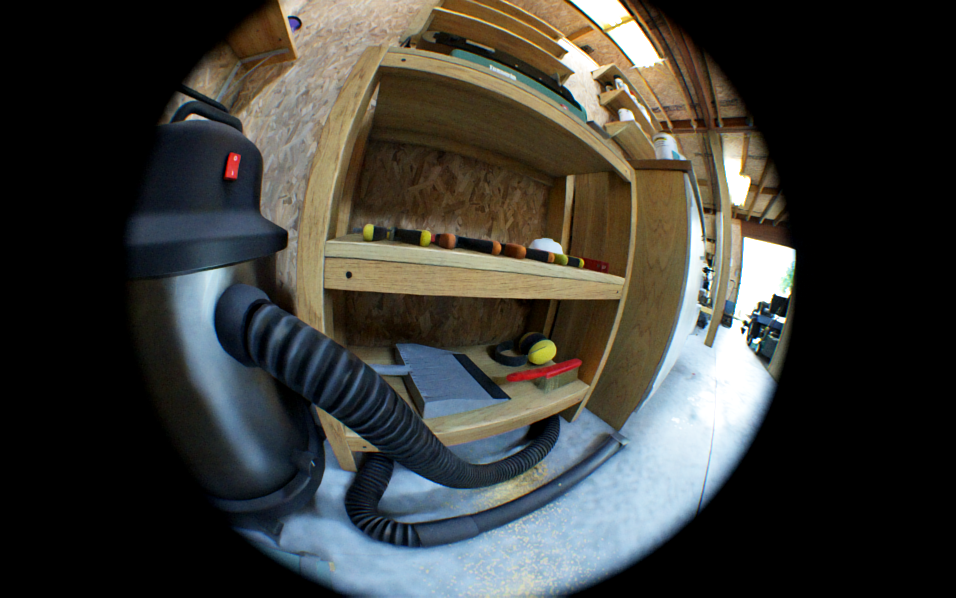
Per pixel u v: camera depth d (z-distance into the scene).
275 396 0.185
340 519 0.148
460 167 0.620
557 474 0.336
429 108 0.385
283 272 0.493
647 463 0.243
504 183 0.681
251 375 0.144
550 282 0.356
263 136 0.353
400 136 0.510
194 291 0.074
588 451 0.396
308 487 0.153
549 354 0.631
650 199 0.451
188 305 0.066
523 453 0.383
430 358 0.623
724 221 0.780
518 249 0.372
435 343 0.708
